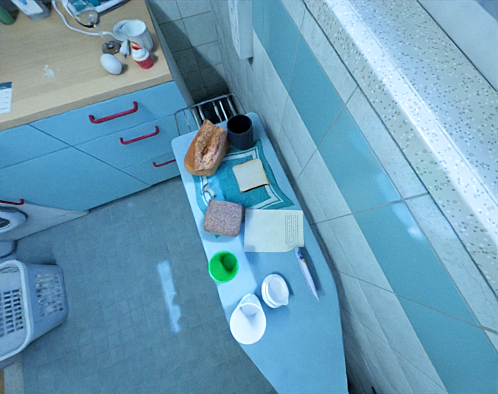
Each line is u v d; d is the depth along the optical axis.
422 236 0.261
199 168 0.555
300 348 0.499
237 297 0.527
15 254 1.357
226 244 0.564
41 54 0.685
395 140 0.222
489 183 0.180
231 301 0.524
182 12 0.950
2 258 1.287
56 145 0.768
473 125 0.197
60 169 0.896
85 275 1.333
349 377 1.159
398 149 0.246
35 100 0.633
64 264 1.348
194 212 0.587
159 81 0.690
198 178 0.616
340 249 0.550
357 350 0.773
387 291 0.397
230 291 0.531
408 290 0.331
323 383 0.480
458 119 0.198
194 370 1.202
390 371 0.536
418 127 0.194
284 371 0.484
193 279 1.342
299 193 0.726
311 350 0.498
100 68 0.674
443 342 0.298
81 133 0.762
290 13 0.357
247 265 0.550
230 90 1.398
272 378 0.480
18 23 0.721
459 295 0.241
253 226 0.579
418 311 0.327
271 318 0.515
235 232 0.510
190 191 0.604
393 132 0.220
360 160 0.324
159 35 0.814
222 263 0.542
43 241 1.385
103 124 0.763
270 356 0.492
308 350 0.498
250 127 0.552
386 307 0.424
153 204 1.477
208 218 0.503
